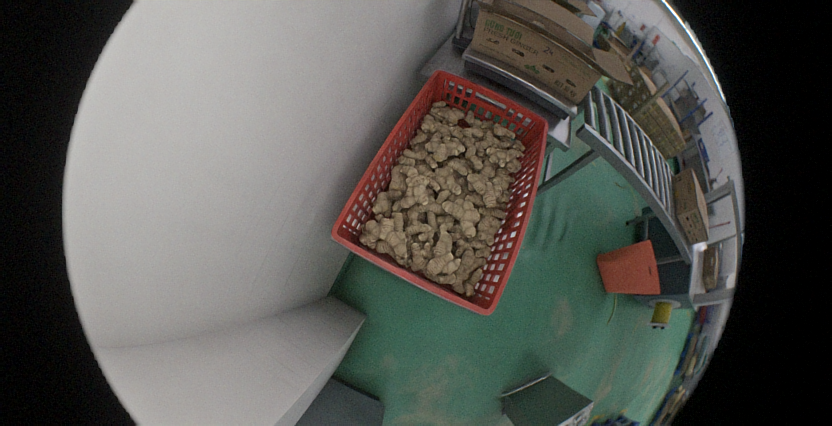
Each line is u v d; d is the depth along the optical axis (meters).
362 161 0.750
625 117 0.592
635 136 0.568
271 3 0.146
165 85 0.090
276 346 0.422
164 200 0.149
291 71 0.269
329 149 0.514
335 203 0.703
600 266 1.125
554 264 1.192
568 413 0.491
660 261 0.685
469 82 0.555
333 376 1.013
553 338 1.053
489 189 0.545
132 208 0.096
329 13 0.246
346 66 0.389
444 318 1.132
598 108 0.614
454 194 0.595
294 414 0.321
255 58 0.192
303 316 0.697
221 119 0.198
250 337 0.382
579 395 0.578
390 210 0.586
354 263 1.221
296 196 0.471
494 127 0.622
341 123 0.503
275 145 0.331
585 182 1.348
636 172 0.513
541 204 1.302
